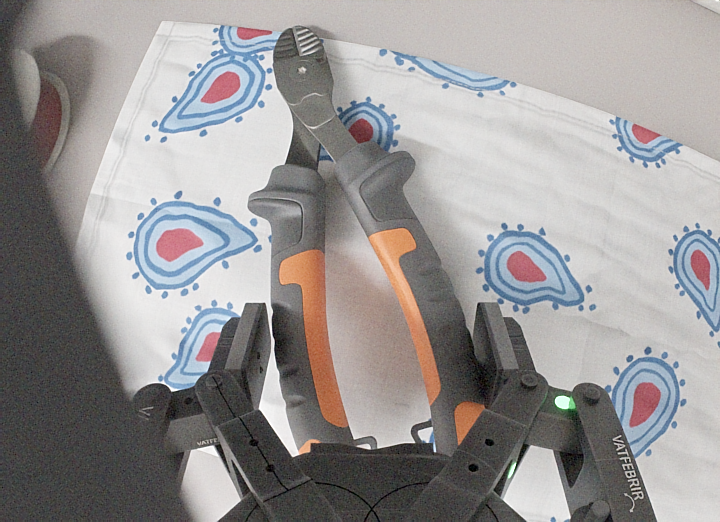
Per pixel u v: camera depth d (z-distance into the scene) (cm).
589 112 20.1
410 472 12.3
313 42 20.0
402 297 17.8
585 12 20.4
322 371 17.6
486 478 11.3
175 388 20.3
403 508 11.4
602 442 12.6
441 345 17.2
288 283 17.9
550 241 19.9
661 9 20.2
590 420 13.3
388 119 20.5
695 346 19.2
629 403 19.4
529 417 13.5
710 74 19.9
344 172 18.4
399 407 19.9
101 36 21.6
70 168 21.3
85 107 21.4
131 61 21.4
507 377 15.4
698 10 20.1
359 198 18.1
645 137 19.9
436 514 10.3
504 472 13.2
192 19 21.3
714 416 19.1
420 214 20.2
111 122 21.3
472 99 20.3
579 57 20.3
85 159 21.3
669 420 19.2
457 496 10.7
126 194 20.8
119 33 21.6
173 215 20.7
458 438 16.8
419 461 12.5
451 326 17.4
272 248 18.5
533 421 13.7
